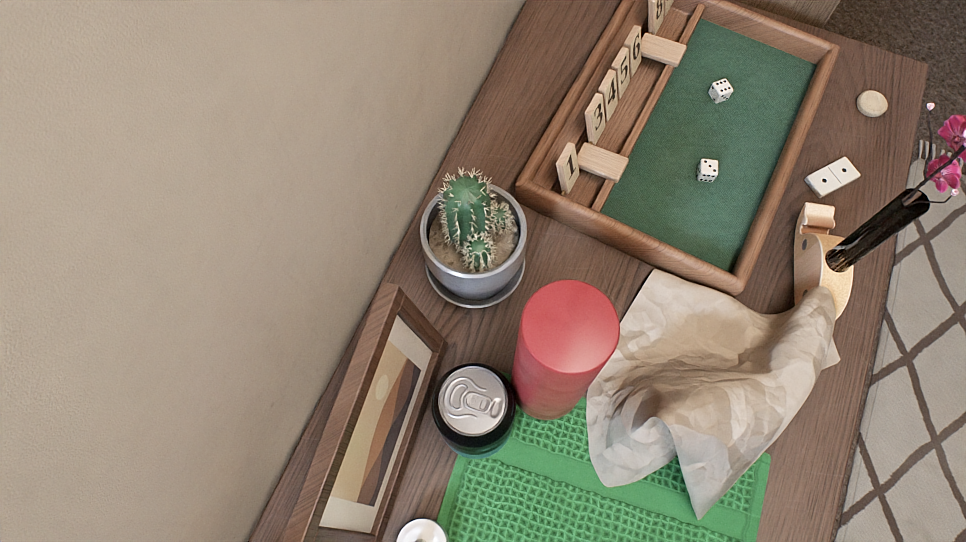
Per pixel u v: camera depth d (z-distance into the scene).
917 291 1.364
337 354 0.604
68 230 0.243
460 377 0.433
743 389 0.447
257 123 0.337
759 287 0.567
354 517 0.450
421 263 0.576
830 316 0.494
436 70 0.570
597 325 0.337
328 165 0.436
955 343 1.322
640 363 0.531
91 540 0.333
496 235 0.511
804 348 0.473
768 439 0.452
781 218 0.592
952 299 1.357
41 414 0.265
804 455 0.515
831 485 0.506
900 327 1.335
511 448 0.514
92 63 0.225
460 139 0.623
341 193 0.475
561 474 0.507
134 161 0.263
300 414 0.569
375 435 0.458
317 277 0.491
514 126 0.628
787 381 0.457
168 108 0.270
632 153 0.606
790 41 0.636
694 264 0.539
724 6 0.642
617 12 0.637
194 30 0.267
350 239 0.526
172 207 0.297
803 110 0.599
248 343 0.422
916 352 1.315
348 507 0.438
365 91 0.448
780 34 0.635
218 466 0.448
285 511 0.500
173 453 0.381
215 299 0.363
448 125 0.668
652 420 0.433
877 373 1.299
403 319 0.461
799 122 0.593
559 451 0.513
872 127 0.628
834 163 0.604
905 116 0.632
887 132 0.626
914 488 1.218
